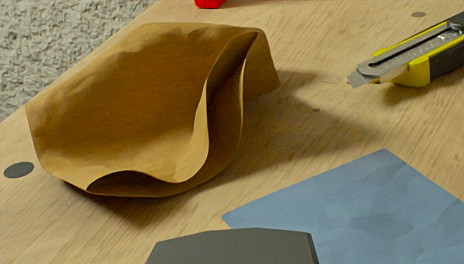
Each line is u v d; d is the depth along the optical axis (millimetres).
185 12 714
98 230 455
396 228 418
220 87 525
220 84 522
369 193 446
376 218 427
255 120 535
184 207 463
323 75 576
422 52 544
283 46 626
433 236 409
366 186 452
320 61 595
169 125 533
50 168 499
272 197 456
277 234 374
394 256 400
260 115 540
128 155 514
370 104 532
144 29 547
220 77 513
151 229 449
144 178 491
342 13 665
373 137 497
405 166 464
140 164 506
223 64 501
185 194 474
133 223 456
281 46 626
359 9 667
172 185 480
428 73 540
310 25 653
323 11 673
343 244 414
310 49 615
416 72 536
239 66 499
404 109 521
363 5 673
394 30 624
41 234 459
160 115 536
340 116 524
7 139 561
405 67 536
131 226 454
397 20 639
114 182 484
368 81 524
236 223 442
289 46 624
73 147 512
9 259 443
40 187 502
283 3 700
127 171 501
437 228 413
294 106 544
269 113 541
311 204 445
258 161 493
